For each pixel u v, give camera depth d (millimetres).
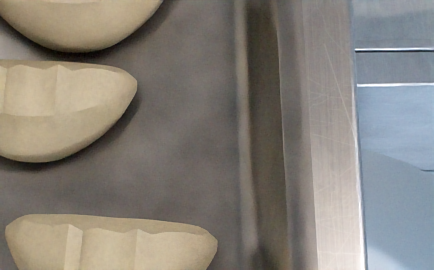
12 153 408
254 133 419
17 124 400
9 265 406
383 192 1111
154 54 438
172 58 437
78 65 418
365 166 1132
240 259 406
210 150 422
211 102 430
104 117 412
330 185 418
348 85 434
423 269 1060
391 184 1119
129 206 414
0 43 441
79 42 424
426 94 1164
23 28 426
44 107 399
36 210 414
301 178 377
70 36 422
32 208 415
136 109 429
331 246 409
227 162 420
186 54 438
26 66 404
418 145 1303
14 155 409
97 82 407
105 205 415
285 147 382
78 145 411
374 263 1055
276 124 392
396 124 1242
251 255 405
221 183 417
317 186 418
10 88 400
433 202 1114
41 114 398
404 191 1116
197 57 437
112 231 380
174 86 433
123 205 414
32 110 398
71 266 375
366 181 1118
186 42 440
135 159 421
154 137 425
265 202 400
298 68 393
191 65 436
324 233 411
